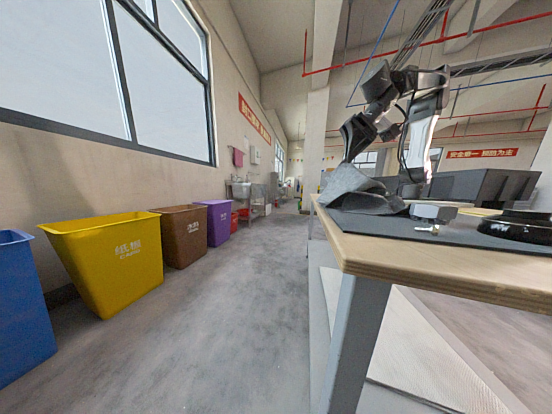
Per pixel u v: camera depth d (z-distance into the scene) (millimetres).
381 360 370
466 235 150
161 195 1225
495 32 1936
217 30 1686
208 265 1160
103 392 435
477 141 5241
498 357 544
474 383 325
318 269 802
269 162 4518
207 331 632
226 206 1574
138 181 1049
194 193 1587
